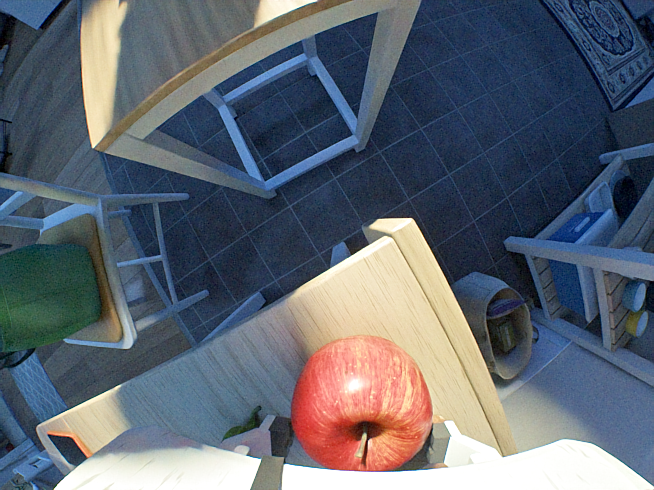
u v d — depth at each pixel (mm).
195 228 914
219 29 168
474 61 843
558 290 722
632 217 407
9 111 909
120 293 479
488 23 824
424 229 893
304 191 896
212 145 893
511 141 861
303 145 886
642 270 292
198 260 921
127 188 913
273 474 63
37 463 699
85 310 396
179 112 889
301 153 888
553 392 545
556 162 858
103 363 976
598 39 775
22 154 924
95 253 449
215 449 73
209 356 158
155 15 167
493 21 822
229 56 188
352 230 899
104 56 171
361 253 156
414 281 151
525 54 828
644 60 744
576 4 761
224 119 753
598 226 556
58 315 318
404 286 151
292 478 63
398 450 89
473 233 888
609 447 251
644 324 384
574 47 801
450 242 893
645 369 297
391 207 891
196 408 161
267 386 158
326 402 93
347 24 849
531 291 895
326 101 874
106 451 50
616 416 302
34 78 888
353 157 884
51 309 301
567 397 489
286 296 164
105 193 917
